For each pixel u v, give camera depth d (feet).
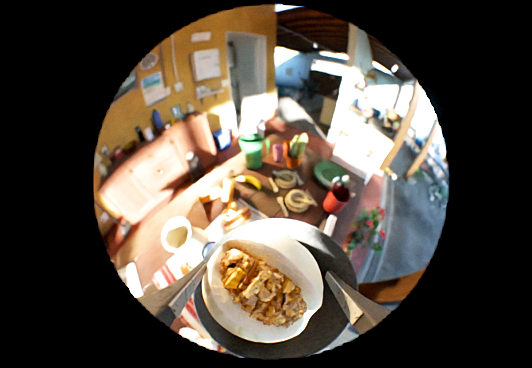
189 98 4.715
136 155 3.070
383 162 5.737
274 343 0.405
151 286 1.033
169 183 4.832
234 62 8.152
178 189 5.450
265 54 5.975
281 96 17.542
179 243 1.605
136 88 2.413
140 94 2.663
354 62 4.092
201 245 1.540
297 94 14.551
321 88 19.623
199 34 2.618
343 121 7.878
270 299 0.166
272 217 2.058
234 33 3.688
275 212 2.118
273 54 6.347
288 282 0.189
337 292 0.180
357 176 2.715
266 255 0.234
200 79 4.162
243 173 2.712
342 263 0.659
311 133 9.126
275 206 2.194
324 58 15.180
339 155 3.899
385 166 5.749
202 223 1.934
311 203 2.024
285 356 0.241
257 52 5.984
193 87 4.511
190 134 4.669
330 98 8.198
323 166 2.761
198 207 2.132
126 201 3.195
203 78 4.234
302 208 2.123
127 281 0.840
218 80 5.237
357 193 2.381
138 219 4.015
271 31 4.760
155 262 1.346
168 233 1.374
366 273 3.067
